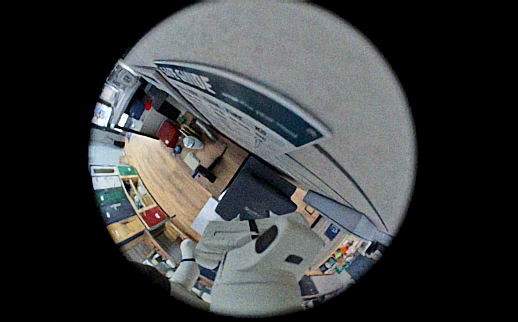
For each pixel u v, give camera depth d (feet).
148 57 0.211
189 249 1.007
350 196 0.424
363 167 0.176
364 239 0.411
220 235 0.422
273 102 0.213
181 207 5.040
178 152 2.321
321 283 2.619
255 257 0.176
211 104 0.524
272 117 0.283
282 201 1.358
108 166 2.177
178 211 5.008
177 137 2.383
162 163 5.313
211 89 0.325
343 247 2.153
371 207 0.279
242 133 0.786
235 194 1.370
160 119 2.283
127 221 1.753
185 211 5.017
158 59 0.228
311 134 0.218
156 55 0.190
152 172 5.255
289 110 0.204
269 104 0.231
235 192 1.377
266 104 0.238
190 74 0.269
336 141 0.201
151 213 3.747
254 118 0.372
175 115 1.212
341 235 2.546
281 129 0.318
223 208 1.354
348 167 0.241
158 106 0.863
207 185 2.357
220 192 2.340
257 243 0.226
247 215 1.343
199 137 2.472
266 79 0.177
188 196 5.116
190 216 4.987
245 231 0.453
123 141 5.486
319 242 0.195
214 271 2.698
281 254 0.173
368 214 0.385
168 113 1.065
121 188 2.665
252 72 0.176
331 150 0.249
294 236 0.196
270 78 0.168
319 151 0.312
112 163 3.197
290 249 0.180
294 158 0.586
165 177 5.223
